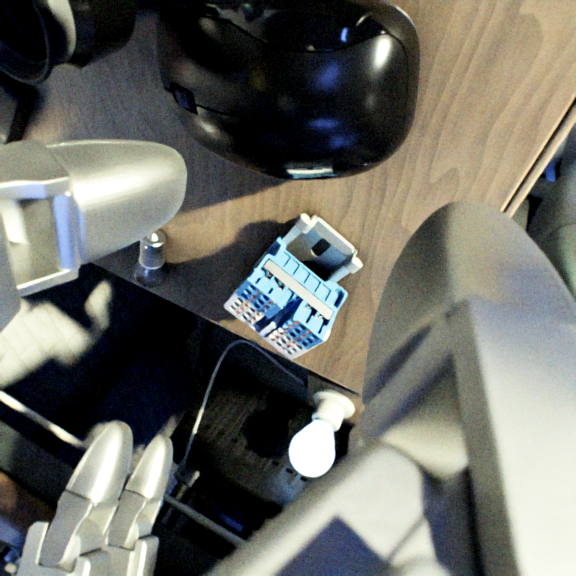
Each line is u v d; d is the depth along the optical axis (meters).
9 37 0.128
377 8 0.112
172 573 0.326
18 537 0.529
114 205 0.084
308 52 0.114
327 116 0.121
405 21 0.116
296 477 0.634
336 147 0.130
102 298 1.041
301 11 0.113
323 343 0.268
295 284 0.201
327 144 0.129
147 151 0.092
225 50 0.124
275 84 0.120
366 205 0.180
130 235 0.093
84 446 0.415
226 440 0.659
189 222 0.244
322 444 0.545
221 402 0.698
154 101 0.193
